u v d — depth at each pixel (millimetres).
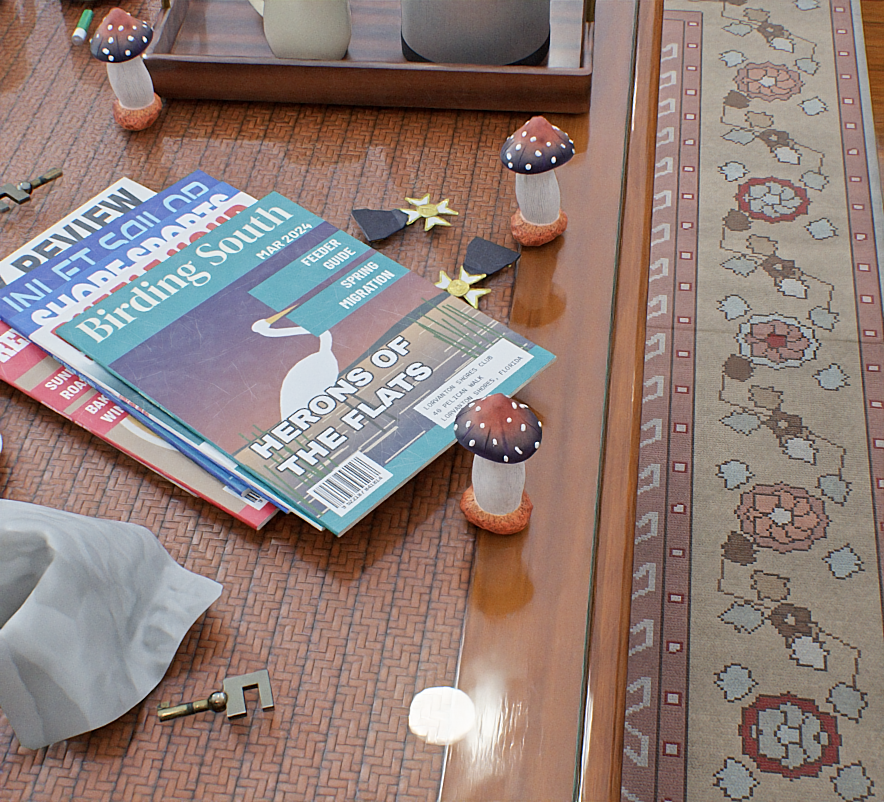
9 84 1336
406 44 1312
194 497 998
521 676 893
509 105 1271
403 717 879
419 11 1269
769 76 2216
